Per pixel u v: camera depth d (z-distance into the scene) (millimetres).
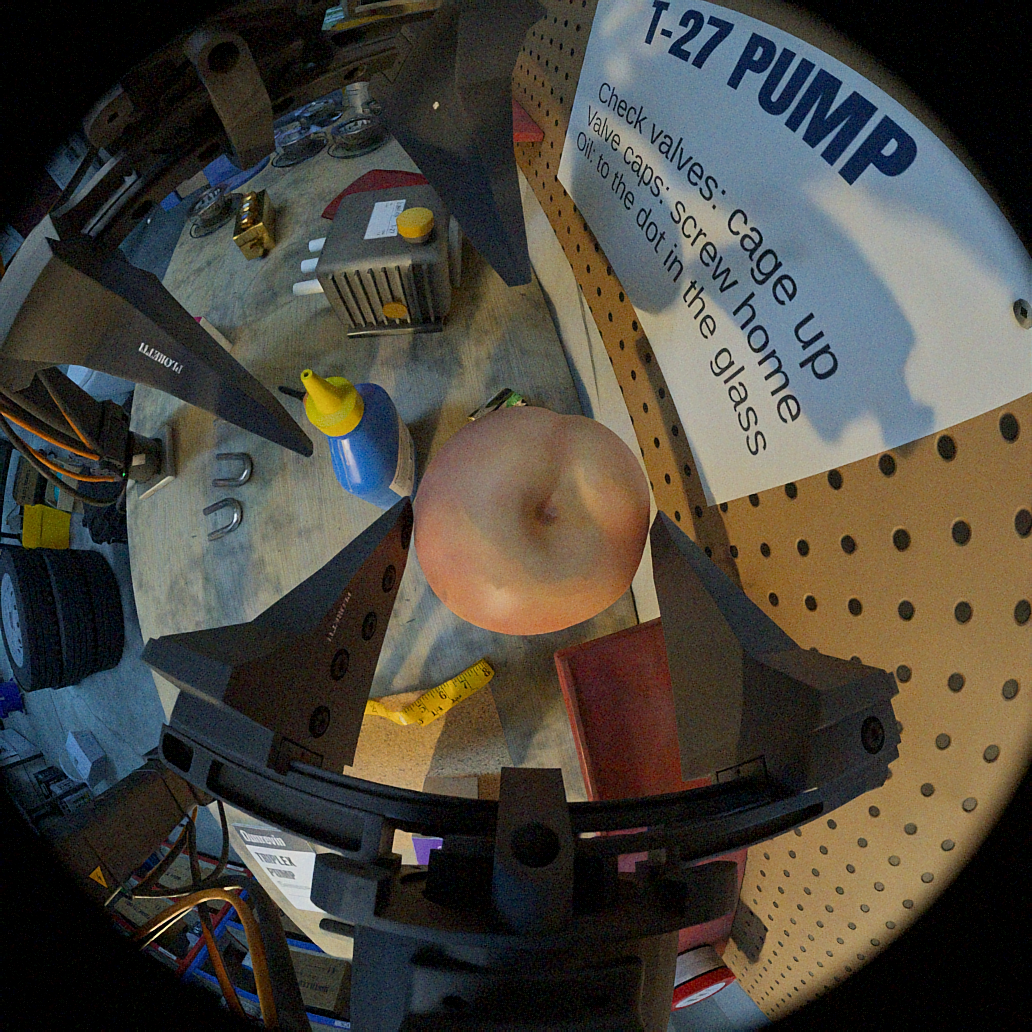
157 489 340
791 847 102
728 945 117
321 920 253
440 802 51
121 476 264
